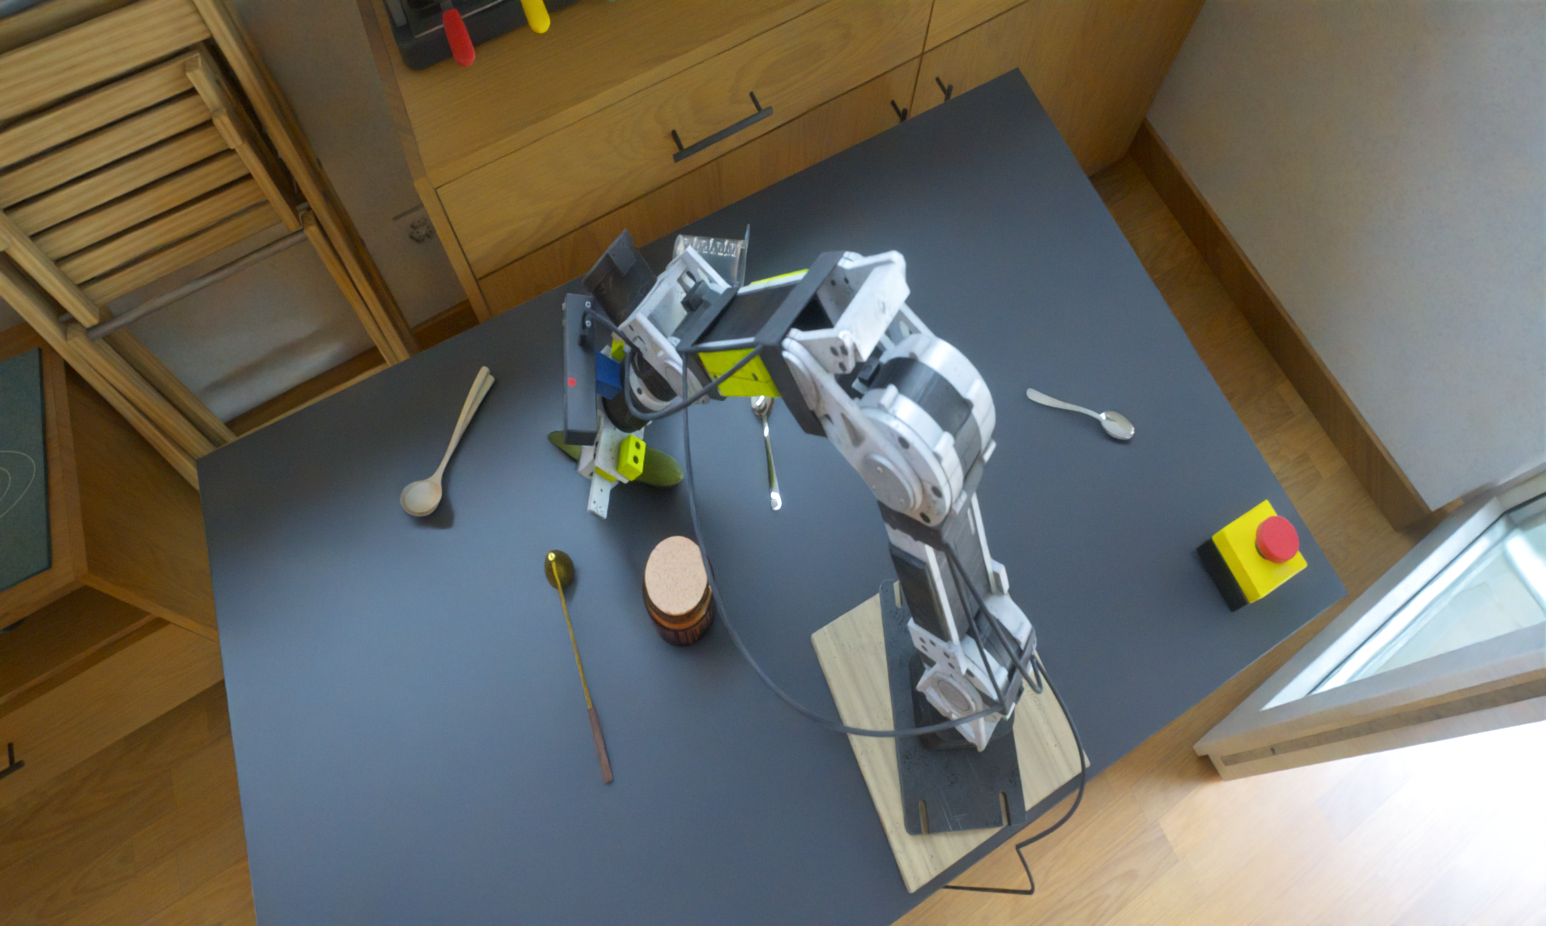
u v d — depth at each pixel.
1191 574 0.839
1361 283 1.538
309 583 0.815
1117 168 1.950
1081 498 0.867
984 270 0.968
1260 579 0.782
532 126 0.893
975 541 0.574
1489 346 1.364
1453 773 1.470
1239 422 0.903
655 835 0.739
